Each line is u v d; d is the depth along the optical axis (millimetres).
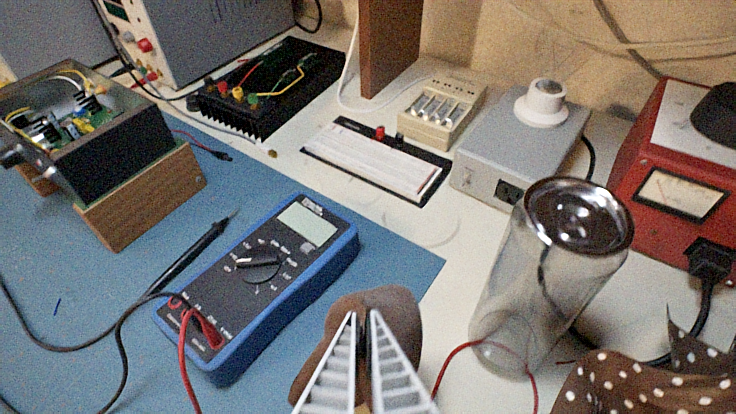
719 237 361
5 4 527
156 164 416
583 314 378
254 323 328
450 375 342
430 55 702
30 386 336
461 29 641
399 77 644
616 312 379
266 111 526
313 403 133
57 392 333
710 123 359
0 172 503
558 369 345
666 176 352
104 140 364
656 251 405
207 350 312
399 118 529
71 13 592
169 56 578
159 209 443
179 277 403
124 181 397
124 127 374
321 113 583
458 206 466
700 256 366
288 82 573
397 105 595
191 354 312
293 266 362
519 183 417
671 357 309
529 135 455
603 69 560
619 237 225
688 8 469
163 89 625
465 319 375
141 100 405
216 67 651
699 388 247
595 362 290
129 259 418
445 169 502
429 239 435
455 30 647
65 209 463
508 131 460
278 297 343
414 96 610
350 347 169
